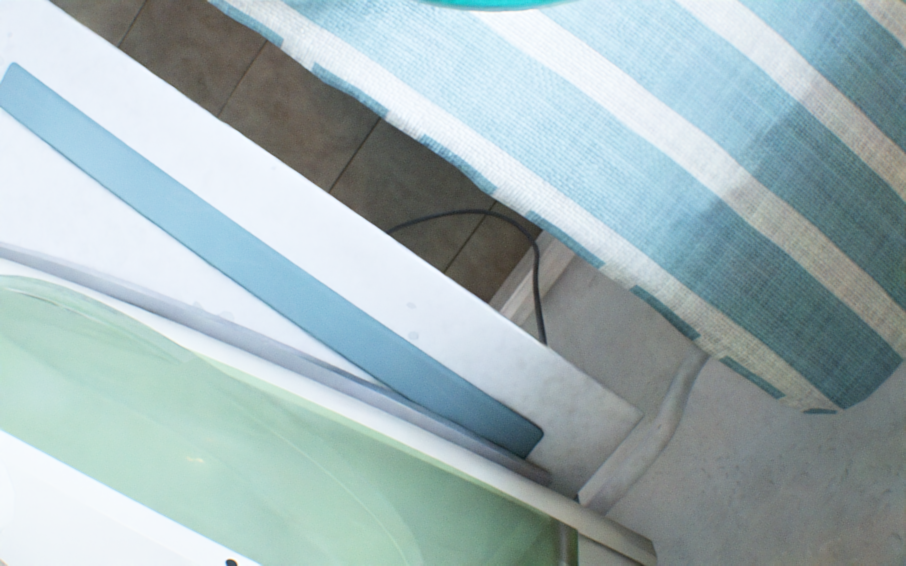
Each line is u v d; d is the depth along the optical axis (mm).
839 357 214
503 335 236
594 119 203
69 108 223
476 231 1120
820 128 199
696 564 326
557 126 204
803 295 210
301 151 1108
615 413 240
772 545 286
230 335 229
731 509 331
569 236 215
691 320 217
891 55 193
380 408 231
